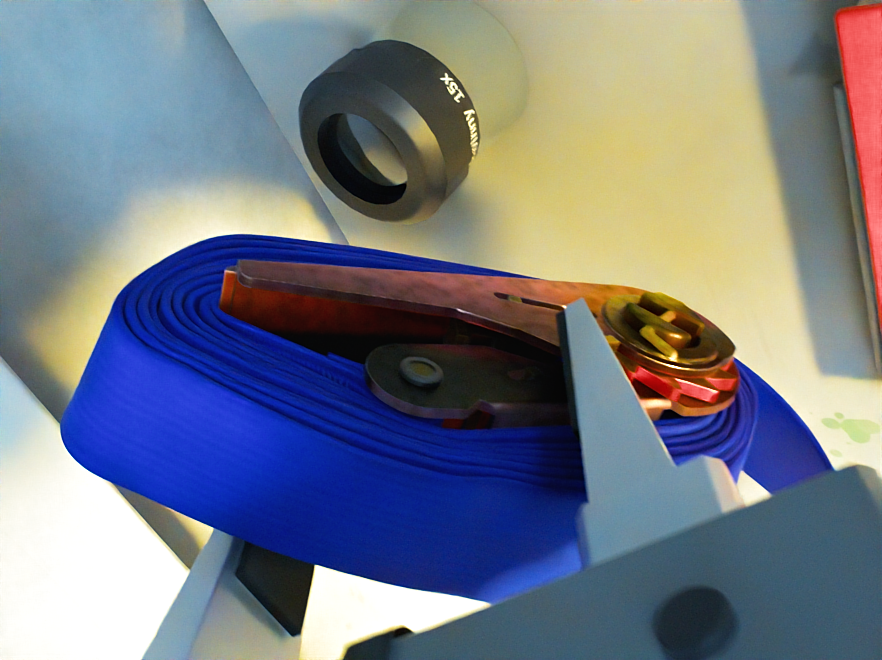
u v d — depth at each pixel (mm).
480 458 133
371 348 165
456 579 140
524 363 153
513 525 134
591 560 92
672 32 215
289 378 137
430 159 220
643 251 266
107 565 271
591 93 239
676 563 75
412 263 181
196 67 350
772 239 239
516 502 131
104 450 141
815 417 274
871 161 190
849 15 173
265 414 128
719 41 210
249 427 130
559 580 81
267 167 375
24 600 252
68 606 261
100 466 142
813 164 218
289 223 384
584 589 79
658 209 253
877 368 229
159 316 144
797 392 271
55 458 259
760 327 262
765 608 67
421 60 224
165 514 341
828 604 65
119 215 327
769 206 233
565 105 246
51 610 258
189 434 135
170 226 342
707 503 89
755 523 74
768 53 205
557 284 171
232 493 137
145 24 333
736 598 69
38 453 255
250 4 282
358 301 148
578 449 143
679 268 263
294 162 385
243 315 152
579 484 134
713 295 263
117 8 325
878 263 206
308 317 157
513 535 135
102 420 140
